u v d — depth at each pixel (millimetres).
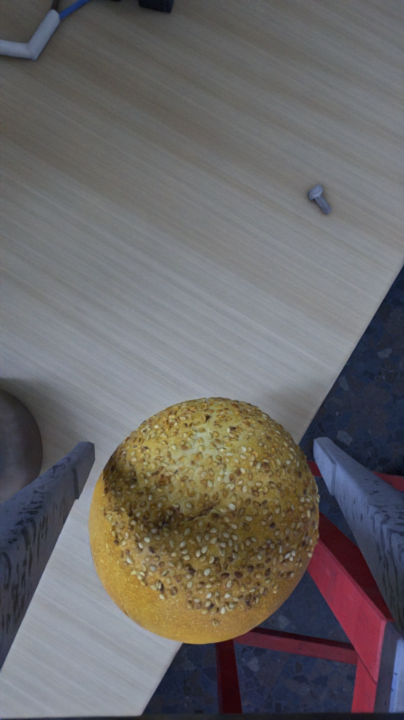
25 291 221
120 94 228
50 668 209
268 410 216
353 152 225
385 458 1063
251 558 123
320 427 1069
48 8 231
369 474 120
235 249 222
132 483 135
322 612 1040
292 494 132
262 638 840
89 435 216
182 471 132
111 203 224
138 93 228
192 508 127
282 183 224
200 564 122
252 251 222
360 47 229
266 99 227
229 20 230
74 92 228
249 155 225
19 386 218
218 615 124
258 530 125
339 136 226
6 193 224
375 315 1087
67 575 212
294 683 1029
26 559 95
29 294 221
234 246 222
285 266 221
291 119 226
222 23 230
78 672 209
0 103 228
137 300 220
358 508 111
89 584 211
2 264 222
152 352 219
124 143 226
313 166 225
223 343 219
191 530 125
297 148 225
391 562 92
